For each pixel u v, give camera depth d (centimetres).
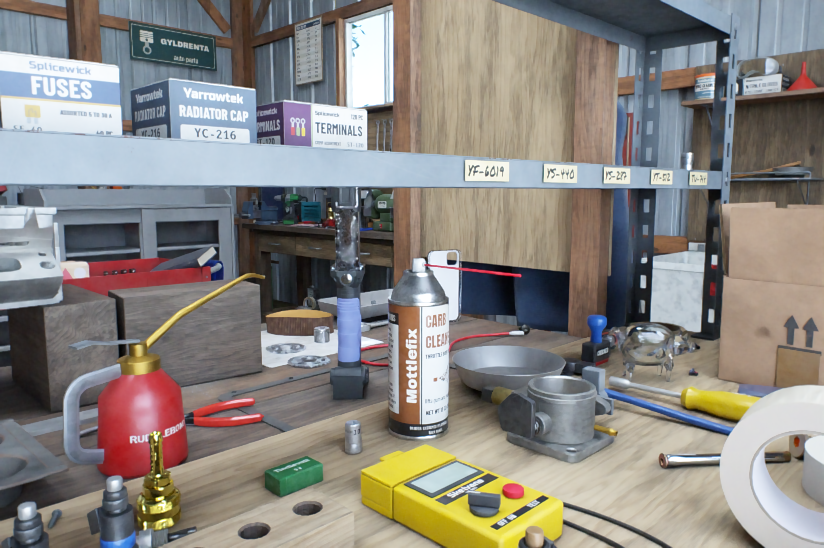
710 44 293.5
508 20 134.2
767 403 46.0
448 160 59.5
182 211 367.3
